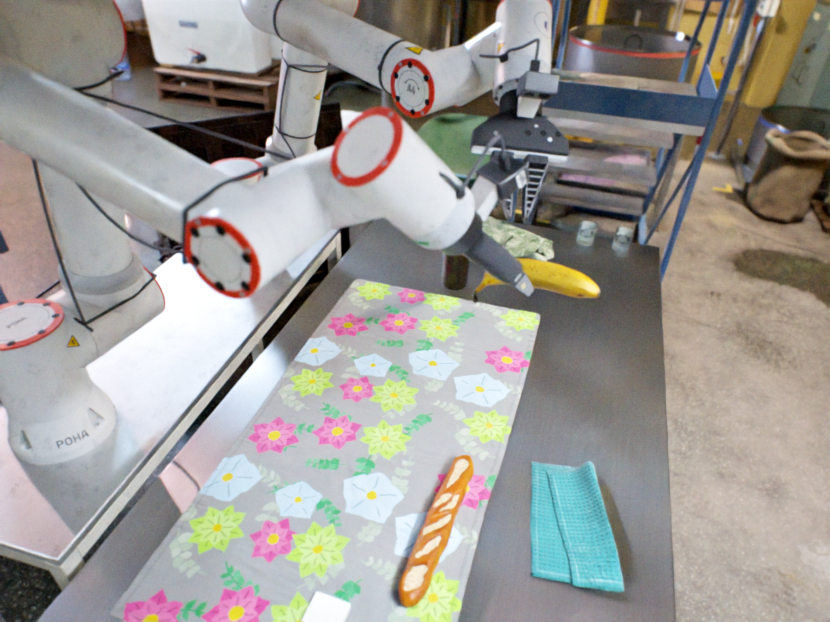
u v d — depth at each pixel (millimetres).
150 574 760
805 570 1723
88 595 736
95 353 885
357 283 1327
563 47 2864
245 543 799
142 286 929
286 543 801
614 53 3004
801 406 2279
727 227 3493
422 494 874
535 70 724
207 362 1076
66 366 840
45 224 3217
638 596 761
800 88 4547
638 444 970
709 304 2826
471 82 857
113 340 909
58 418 860
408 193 527
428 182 535
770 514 1874
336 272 1362
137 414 967
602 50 3034
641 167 2885
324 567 776
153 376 1041
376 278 1348
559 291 733
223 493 862
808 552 1770
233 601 735
